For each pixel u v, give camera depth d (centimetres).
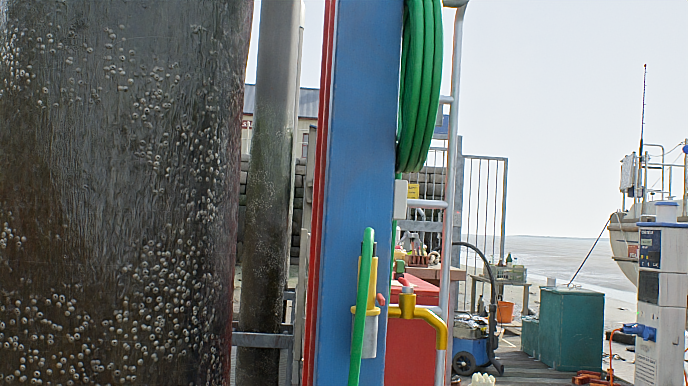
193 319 95.8
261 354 603.4
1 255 88.6
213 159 98.8
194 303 95.9
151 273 90.7
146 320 90.4
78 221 86.8
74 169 87.1
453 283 250.2
